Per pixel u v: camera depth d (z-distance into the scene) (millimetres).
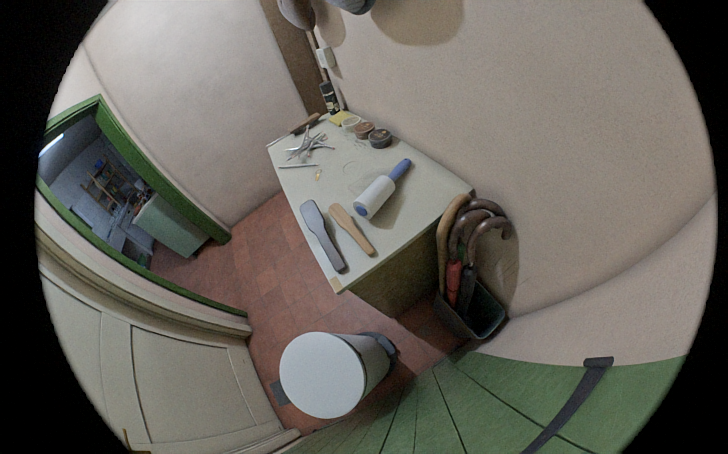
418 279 723
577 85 131
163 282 630
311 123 805
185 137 1038
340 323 1112
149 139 812
